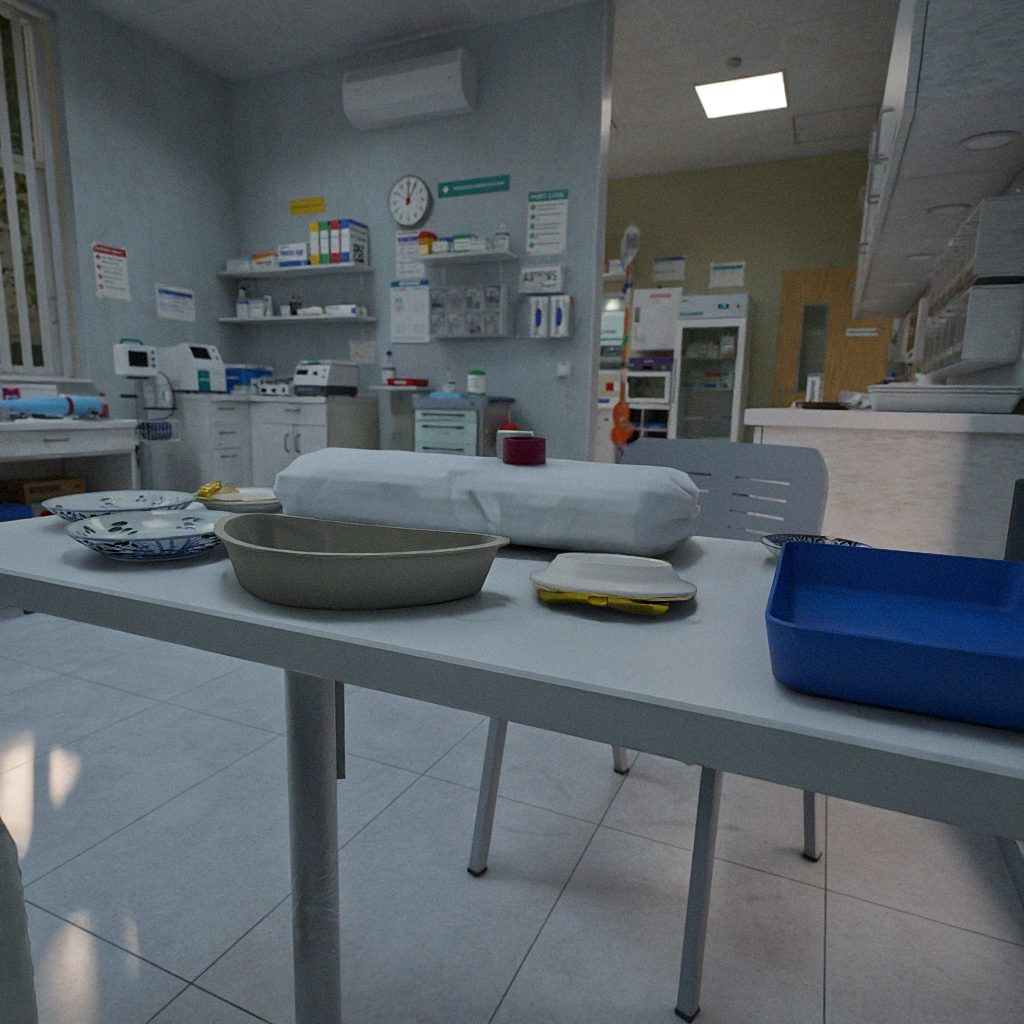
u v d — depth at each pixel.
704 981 1.102
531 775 1.691
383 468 0.720
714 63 4.503
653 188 6.642
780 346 6.218
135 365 4.012
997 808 0.294
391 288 4.584
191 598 0.503
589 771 1.716
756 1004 1.063
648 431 6.687
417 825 1.484
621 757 1.685
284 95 4.720
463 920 1.218
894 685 0.334
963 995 1.090
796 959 1.150
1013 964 1.153
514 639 0.432
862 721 0.330
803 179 6.108
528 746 1.833
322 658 0.440
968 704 0.323
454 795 1.599
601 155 3.920
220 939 1.164
